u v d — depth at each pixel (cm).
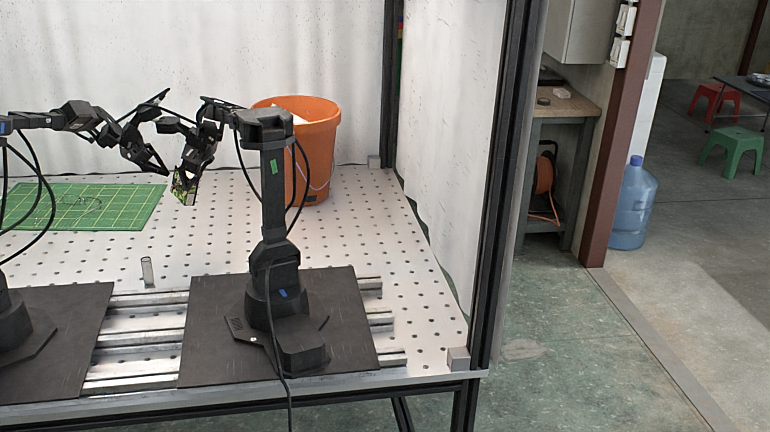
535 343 283.6
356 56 212.7
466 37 143.0
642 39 287.0
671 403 254.5
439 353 141.0
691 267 345.4
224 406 130.9
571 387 260.1
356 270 168.8
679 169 463.1
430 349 142.1
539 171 350.2
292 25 205.2
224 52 204.7
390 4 201.7
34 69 196.1
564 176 360.2
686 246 365.2
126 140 150.6
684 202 415.5
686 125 548.1
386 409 245.3
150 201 197.3
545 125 382.9
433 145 179.6
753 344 289.5
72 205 192.9
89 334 134.5
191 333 136.1
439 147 169.9
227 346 132.9
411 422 210.0
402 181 425.8
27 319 131.0
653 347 284.2
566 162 357.0
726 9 650.8
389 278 166.1
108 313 147.4
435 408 246.8
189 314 141.8
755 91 480.7
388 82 213.9
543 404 251.1
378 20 208.5
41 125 130.5
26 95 199.3
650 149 495.4
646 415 248.2
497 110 113.2
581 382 263.0
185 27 199.5
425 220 192.3
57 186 203.6
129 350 136.4
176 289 150.9
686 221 392.2
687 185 439.1
